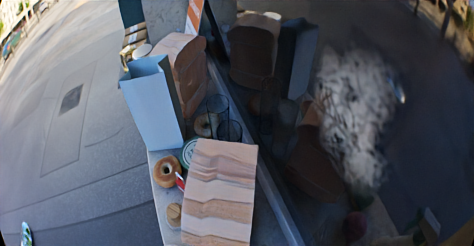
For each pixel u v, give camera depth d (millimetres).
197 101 691
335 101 1475
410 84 769
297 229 404
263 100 1888
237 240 271
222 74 723
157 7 837
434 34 562
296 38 1747
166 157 551
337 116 1493
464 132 566
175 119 525
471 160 453
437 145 863
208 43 858
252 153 337
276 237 445
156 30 910
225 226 272
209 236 269
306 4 1537
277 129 1685
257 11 1415
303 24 1671
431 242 494
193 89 643
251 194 291
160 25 903
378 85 1018
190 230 273
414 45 674
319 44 1470
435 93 833
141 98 453
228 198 287
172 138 570
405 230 1024
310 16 1459
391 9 748
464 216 277
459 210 362
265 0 1377
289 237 415
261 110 1813
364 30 1002
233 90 672
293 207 437
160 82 440
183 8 903
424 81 921
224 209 279
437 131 856
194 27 741
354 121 1314
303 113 1792
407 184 1217
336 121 1519
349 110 1342
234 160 323
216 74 724
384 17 818
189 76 599
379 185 1314
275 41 1673
